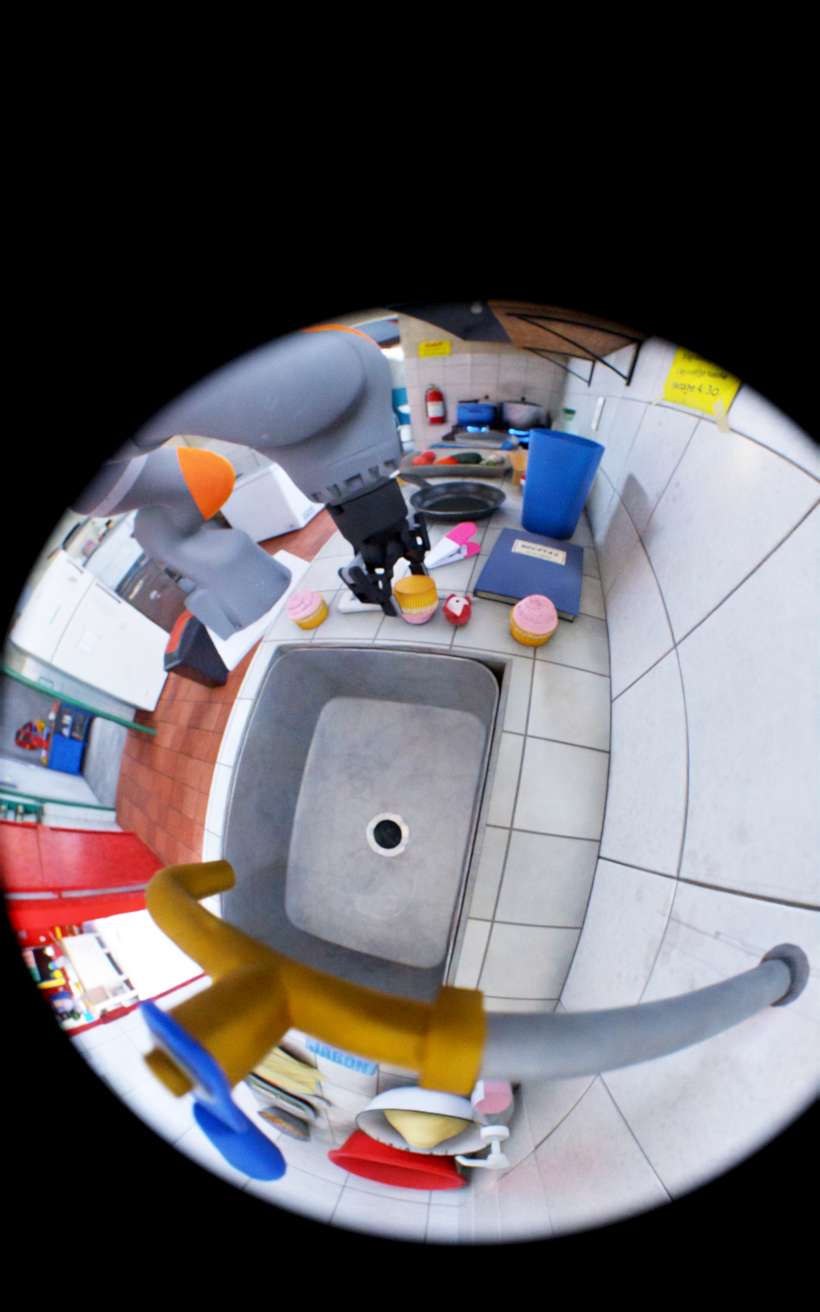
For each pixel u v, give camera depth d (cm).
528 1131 11.8
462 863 45.3
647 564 21.0
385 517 16.8
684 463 8.0
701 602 13.7
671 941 13.0
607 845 27.0
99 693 77.1
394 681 41.6
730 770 11.8
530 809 29.2
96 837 63.1
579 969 23.9
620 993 15.6
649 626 22.3
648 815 20.6
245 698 32.1
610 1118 6.3
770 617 7.3
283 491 109.0
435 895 44.5
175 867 6.4
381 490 14.1
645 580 22.0
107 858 61.2
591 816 29.1
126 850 85.0
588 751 30.4
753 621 8.8
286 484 105.8
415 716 50.1
